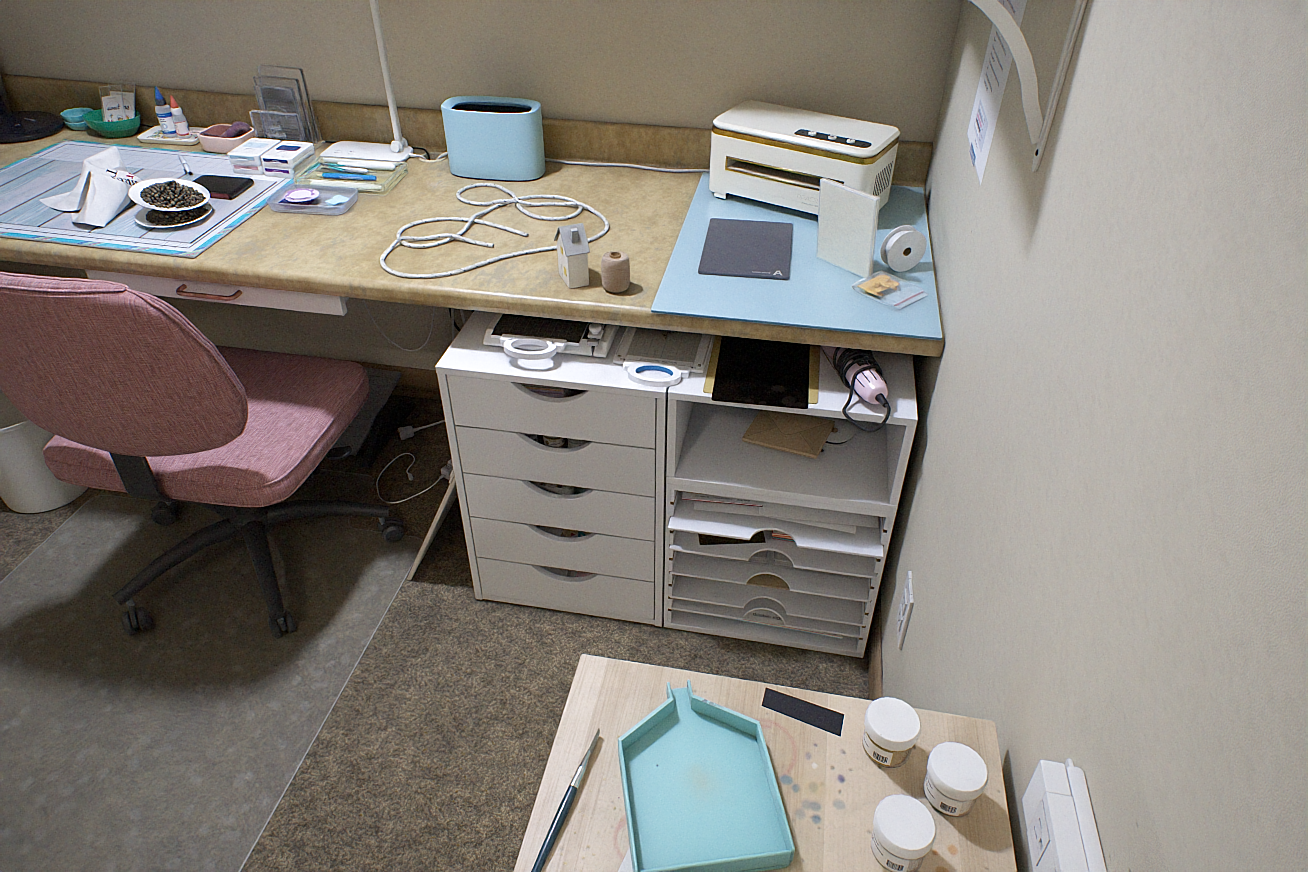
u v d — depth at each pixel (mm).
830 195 1492
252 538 1844
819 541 1596
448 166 1950
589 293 1498
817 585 1707
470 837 1490
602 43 1839
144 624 1809
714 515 1649
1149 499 568
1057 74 895
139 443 1497
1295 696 397
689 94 1867
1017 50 890
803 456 1635
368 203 1789
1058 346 797
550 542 1749
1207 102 559
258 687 1727
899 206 1769
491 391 1548
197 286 1655
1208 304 521
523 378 1513
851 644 1785
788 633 1806
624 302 1474
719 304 1456
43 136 2049
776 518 1625
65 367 1387
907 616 1411
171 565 1826
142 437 1485
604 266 1468
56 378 1409
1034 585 785
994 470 975
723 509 1643
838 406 1443
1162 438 560
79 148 1991
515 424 1583
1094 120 778
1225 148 526
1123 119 705
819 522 1617
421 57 1930
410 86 1973
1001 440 960
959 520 1126
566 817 731
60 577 1957
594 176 1909
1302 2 465
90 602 1900
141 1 1978
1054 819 595
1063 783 616
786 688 831
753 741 782
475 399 1565
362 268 1566
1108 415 656
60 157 1947
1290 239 445
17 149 1997
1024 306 932
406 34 1906
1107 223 710
